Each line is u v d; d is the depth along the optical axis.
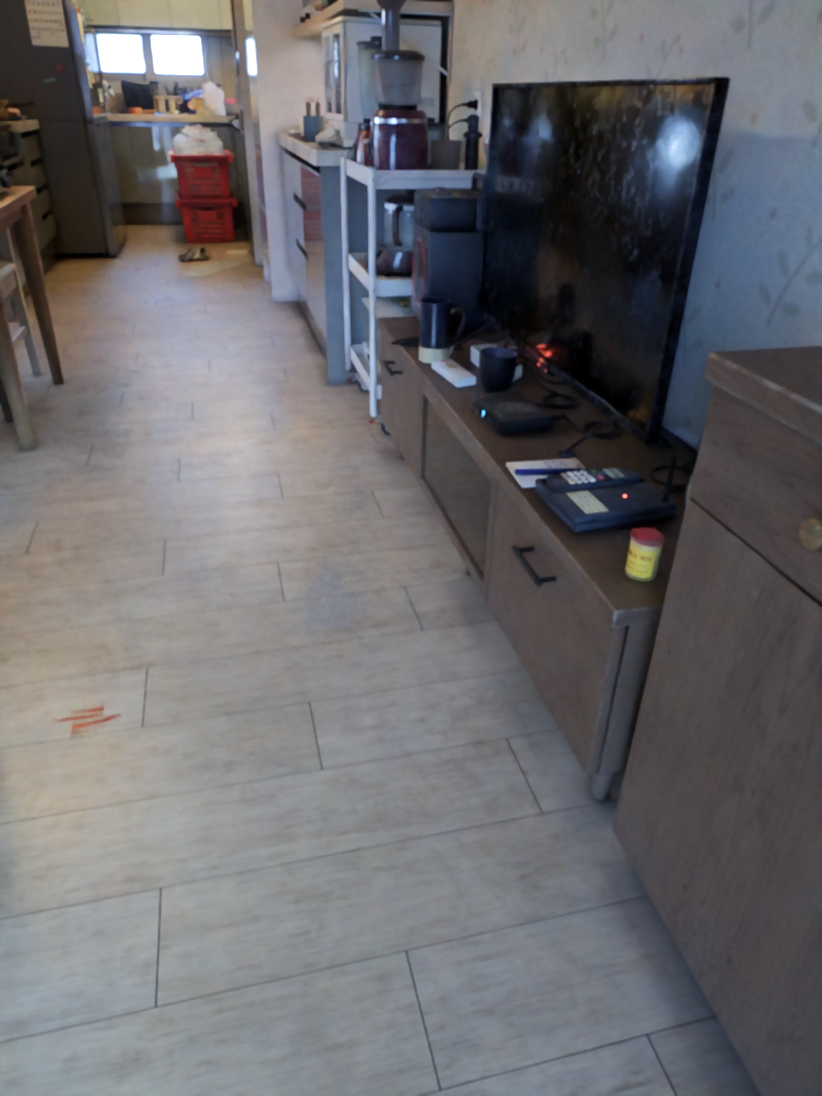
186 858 1.196
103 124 5.483
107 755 1.378
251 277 4.988
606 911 1.130
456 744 1.417
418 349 2.059
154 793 1.305
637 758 1.053
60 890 1.144
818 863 0.722
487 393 1.663
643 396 1.349
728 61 1.299
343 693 1.532
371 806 1.290
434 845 1.225
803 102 1.149
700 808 0.911
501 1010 1.005
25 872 1.169
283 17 3.742
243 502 2.240
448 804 1.296
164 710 1.481
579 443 1.455
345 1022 0.988
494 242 1.976
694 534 0.863
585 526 1.193
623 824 1.117
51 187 5.155
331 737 1.427
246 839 1.228
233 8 5.018
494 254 1.985
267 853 1.206
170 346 3.601
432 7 2.582
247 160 4.985
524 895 1.151
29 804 1.280
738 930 0.862
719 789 0.869
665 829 0.998
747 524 0.771
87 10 5.285
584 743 1.190
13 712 1.468
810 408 0.651
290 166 3.667
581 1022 0.994
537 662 1.352
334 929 1.098
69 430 2.690
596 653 1.114
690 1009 1.010
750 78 1.252
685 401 1.527
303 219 3.390
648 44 1.520
